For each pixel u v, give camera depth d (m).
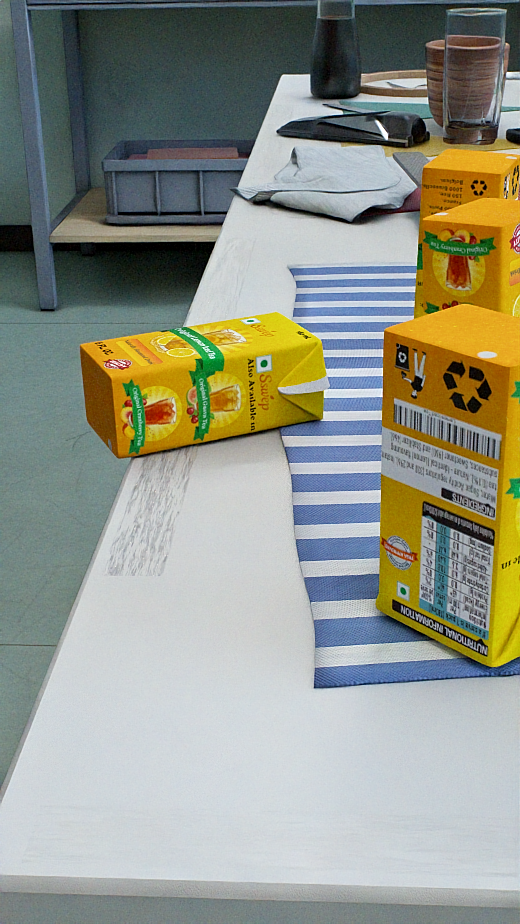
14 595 1.956
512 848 0.335
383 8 3.526
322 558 0.480
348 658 0.417
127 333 3.120
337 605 0.448
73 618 0.447
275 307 0.778
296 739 0.380
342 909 0.324
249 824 0.346
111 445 0.574
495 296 0.527
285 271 0.852
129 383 0.556
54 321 3.221
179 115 3.683
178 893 0.326
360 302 0.779
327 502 0.524
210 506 0.527
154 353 0.578
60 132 3.725
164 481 0.550
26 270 3.670
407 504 0.412
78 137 3.656
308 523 0.507
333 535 0.497
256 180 1.126
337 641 0.427
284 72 3.614
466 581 0.402
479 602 0.400
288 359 0.585
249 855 0.335
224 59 3.610
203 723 0.389
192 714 0.393
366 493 0.531
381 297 0.788
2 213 3.837
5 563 2.051
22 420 2.613
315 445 0.579
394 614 0.433
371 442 0.581
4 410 2.666
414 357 0.391
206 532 0.505
